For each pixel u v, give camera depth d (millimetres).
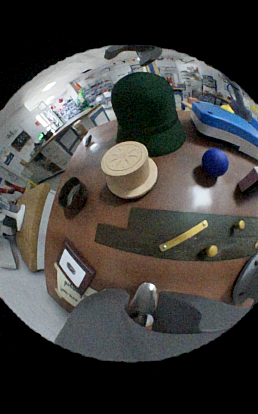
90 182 209
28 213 315
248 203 88
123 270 124
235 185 109
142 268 118
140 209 147
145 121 127
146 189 142
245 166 105
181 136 160
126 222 150
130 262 126
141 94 83
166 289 96
